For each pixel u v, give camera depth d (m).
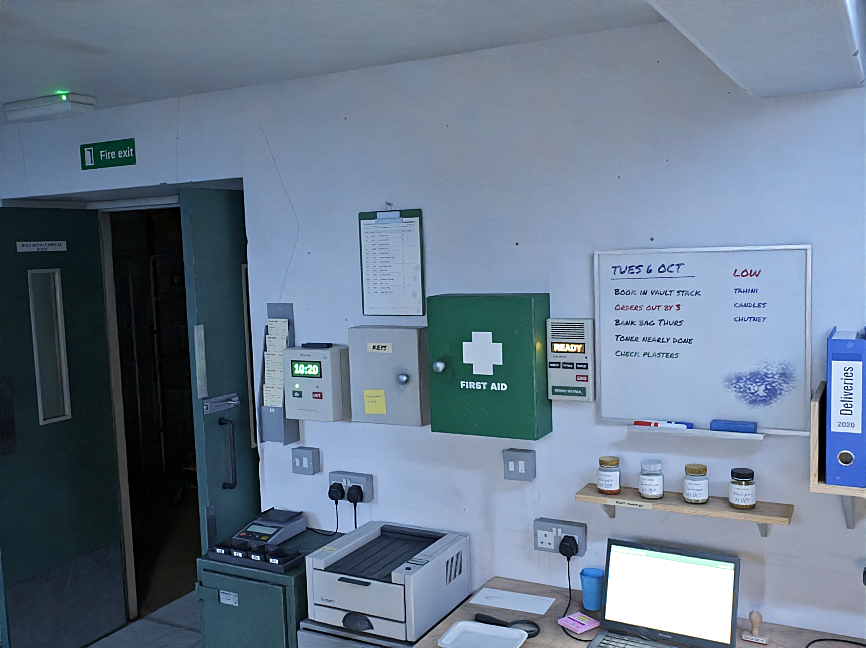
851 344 1.788
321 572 2.405
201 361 2.805
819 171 2.047
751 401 2.161
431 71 2.516
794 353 2.103
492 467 2.550
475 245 2.504
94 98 2.929
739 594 2.238
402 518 2.723
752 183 2.122
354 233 2.702
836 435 1.819
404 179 2.596
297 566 2.547
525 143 2.398
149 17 1.984
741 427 2.130
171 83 2.758
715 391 2.203
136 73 2.588
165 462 6.280
